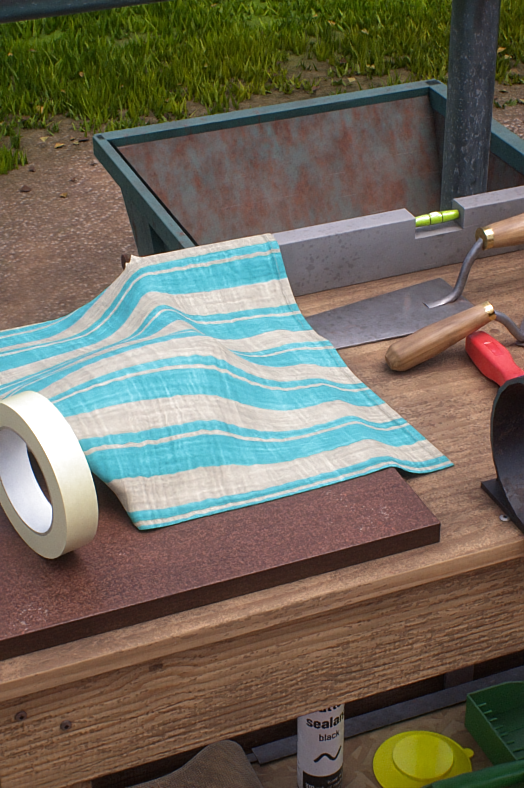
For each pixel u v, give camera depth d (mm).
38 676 1026
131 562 1092
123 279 1380
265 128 7608
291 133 7654
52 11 1321
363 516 1136
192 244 6393
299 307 1438
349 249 1452
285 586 1097
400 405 1296
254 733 1879
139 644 1048
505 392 1134
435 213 1483
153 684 1092
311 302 1446
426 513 1139
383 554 1123
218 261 1398
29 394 1067
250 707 1141
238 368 1245
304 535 1117
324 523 1129
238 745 1732
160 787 1705
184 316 1337
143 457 1144
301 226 7690
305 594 1090
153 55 11402
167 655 1062
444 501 1181
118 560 1094
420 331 1334
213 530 1123
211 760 1705
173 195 7465
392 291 1456
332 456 1198
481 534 1146
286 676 1140
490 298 1450
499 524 1157
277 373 1287
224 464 1166
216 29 11753
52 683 1034
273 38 11482
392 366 1331
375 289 1467
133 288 1363
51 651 1041
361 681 1174
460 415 1282
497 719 1735
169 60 11296
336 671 1158
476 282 1477
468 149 1625
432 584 1151
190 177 7490
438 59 11160
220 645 1098
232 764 1695
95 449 1127
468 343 1353
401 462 1205
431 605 1162
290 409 1251
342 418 1243
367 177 7799
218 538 1115
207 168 7516
